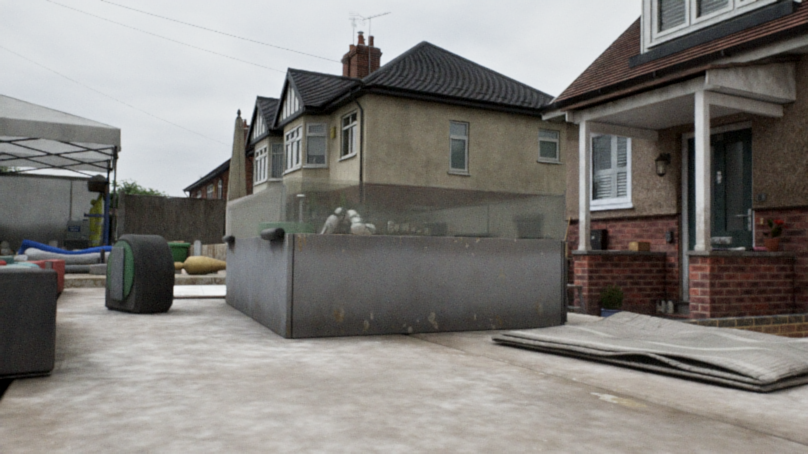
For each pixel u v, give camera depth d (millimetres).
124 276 546
